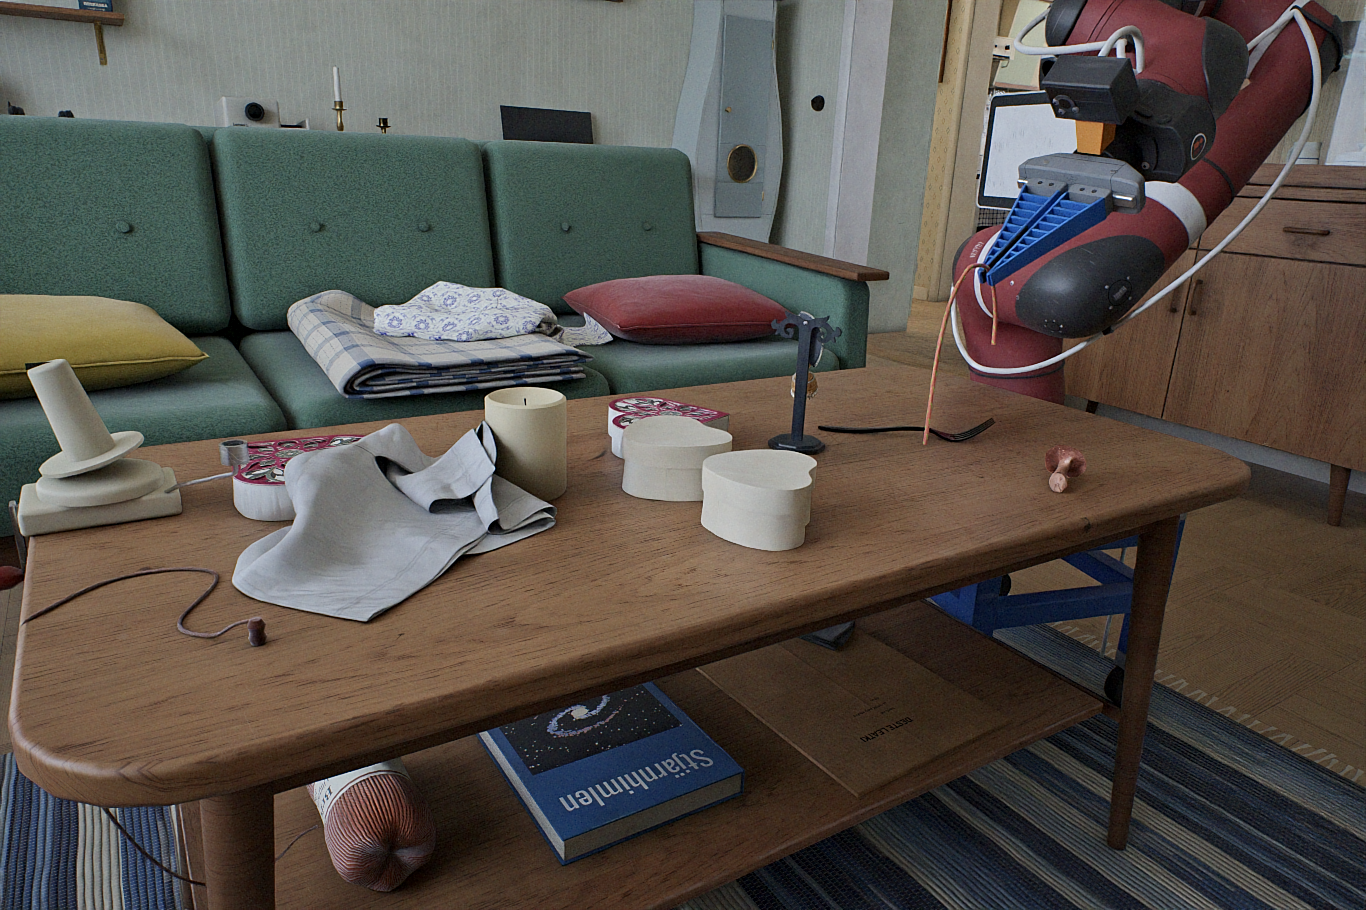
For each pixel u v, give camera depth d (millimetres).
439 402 1446
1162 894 1046
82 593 582
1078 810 1178
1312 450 2184
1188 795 1217
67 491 665
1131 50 870
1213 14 1126
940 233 5602
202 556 641
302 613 569
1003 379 1336
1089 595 1311
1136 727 1050
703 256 2294
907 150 4317
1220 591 1839
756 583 636
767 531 686
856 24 3824
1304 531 2178
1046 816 1165
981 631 1261
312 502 642
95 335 1294
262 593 586
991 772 1246
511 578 628
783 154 4326
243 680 496
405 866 739
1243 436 2315
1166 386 2467
